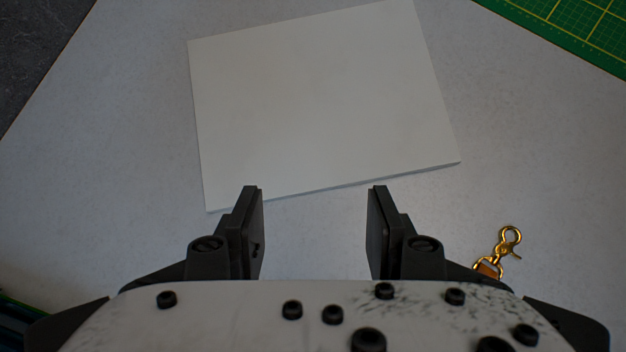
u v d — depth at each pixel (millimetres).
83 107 485
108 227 443
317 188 426
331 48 470
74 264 434
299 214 432
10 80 463
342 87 455
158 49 500
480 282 109
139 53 500
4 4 423
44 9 466
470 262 406
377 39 469
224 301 83
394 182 434
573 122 438
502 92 453
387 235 128
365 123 442
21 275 435
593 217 410
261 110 454
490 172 430
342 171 429
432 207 424
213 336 72
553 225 411
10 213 455
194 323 76
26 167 469
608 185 418
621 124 434
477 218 418
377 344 65
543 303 106
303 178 430
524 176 426
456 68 465
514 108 447
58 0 478
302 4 503
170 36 504
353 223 425
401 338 71
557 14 472
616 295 389
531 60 461
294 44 475
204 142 449
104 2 525
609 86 446
